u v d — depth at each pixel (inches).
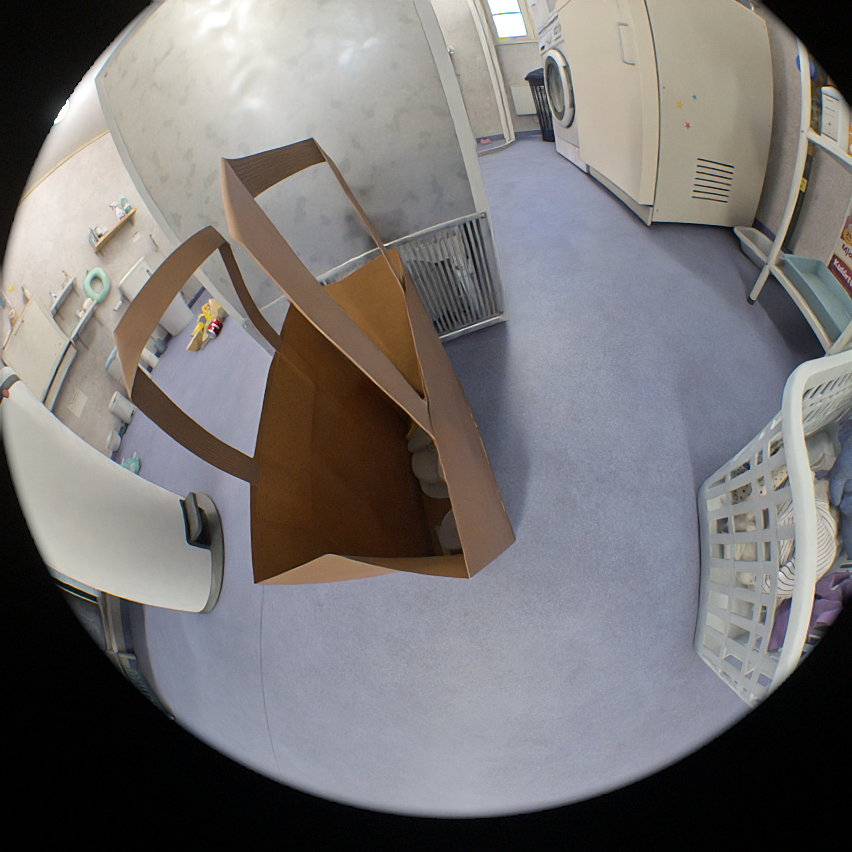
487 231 14.86
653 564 8.51
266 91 5.87
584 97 24.80
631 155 20.66
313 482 6.52
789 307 12.74
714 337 15.01
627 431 13.74
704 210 20.75
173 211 7.62
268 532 4.04
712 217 21.00
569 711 3.73
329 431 8.65
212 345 38.52
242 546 13.80
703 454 10.93
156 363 52.58
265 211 10.41
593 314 19.86
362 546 7.09
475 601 10.12
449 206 13.28
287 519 4.74
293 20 3.39
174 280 2.51
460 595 10.50
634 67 11.33
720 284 17.66
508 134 68.52
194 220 8.74
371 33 5.33
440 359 9.04
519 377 18.25
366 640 8.99
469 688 6.29
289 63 5.24
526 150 60.81
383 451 12.22
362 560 3.24
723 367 13.40
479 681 6.58
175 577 7.41
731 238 21.06
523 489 13.62
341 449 8.88
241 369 29.15
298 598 10.98
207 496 17.25
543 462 14.27
